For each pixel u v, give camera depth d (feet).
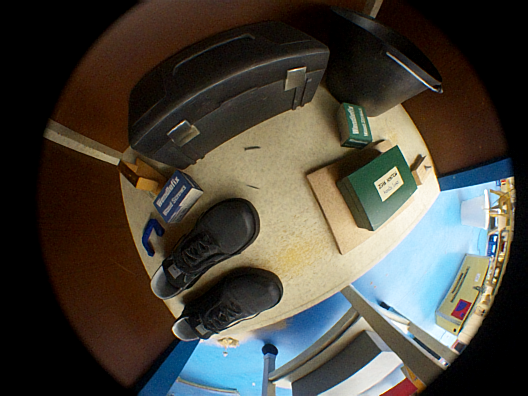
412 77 0.398
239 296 0.817
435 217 1.588
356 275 1.002
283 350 1.434
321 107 1.117
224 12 0.418
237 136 1.091
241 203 0.898
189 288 0.990
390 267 1.536
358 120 0.913
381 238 1.026
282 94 0.848
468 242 1.514
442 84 0.434
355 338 0.783
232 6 0.380
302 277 1.005
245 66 0.520
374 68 0.528
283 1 0.417
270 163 1.072
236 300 0.804
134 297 0.680
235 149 1.082
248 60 0.516
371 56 0.457
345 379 0.449
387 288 1.508
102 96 0.388
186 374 1.283
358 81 0.728
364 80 0.681
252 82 0.629
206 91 0.539
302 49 0.530
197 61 0.524
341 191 0.962
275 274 0.940
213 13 0.390
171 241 1.023
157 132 0.559
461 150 0.604
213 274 1.005
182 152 0.837
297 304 0.985
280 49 0.525
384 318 0.587
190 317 0.688
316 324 1.479
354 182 0.796
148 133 0.521
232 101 0.695
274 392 0.597
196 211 1.044
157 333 0.636
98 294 0.348
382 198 0.788
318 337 1.455
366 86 0.722
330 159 1.076
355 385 0.422
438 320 1.195
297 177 1.064
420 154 1.094
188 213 1.042
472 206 1.176
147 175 1.028
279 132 1.093
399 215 1.041
